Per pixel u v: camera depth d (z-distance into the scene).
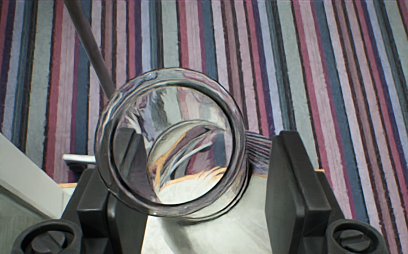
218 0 1.566
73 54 1.424
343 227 0.079
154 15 1.513
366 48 1.555
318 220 0.079
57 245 0.070
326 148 1.392
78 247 0.068
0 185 0.306
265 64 1.486
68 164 1.228
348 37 1.565
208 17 1.534
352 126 1.431
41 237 0.072
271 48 1.513
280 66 1.489
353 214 1.319
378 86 1.500
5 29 1.432
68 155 1.203
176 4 1.541
